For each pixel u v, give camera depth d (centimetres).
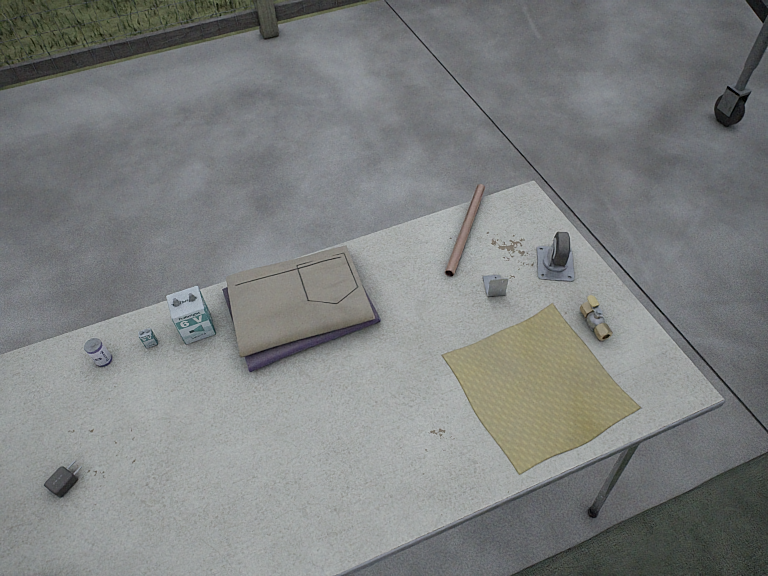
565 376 118.5
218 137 294.1
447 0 371.7
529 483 105.6
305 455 110.4
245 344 119.2
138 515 104.7
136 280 238.4
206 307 126.7
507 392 116.8
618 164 270.7
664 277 229.3
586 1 364.3
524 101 303.1
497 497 104.3
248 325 122.2
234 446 112.0
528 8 361.7
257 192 268.1
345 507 104.2
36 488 108.4
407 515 102.9
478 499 104.2
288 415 115.6
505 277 134.9
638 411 113.3
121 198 269.0
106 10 380.4
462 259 138.7
